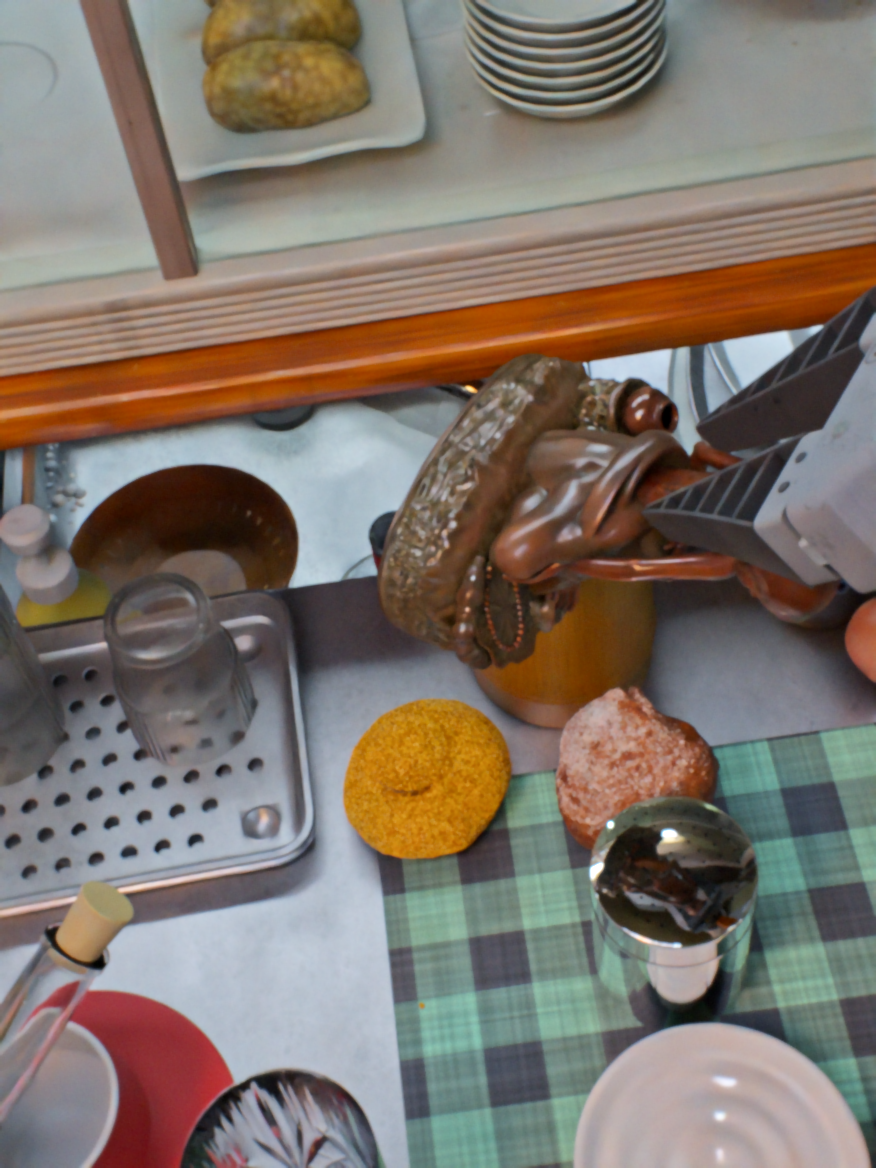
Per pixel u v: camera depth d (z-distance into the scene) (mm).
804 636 872
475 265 760
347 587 920
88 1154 728
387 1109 747
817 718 842
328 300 768
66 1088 737
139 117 683
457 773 791
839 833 802
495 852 814
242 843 825
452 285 768
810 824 806
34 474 946
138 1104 697
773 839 804
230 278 752
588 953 779
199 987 790
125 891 805
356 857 822
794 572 499
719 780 825
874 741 829
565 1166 724
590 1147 709
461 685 875
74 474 1328
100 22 648
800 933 775
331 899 810
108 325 766
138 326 768
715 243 767
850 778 819
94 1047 689
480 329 774
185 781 856
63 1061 732
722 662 867
